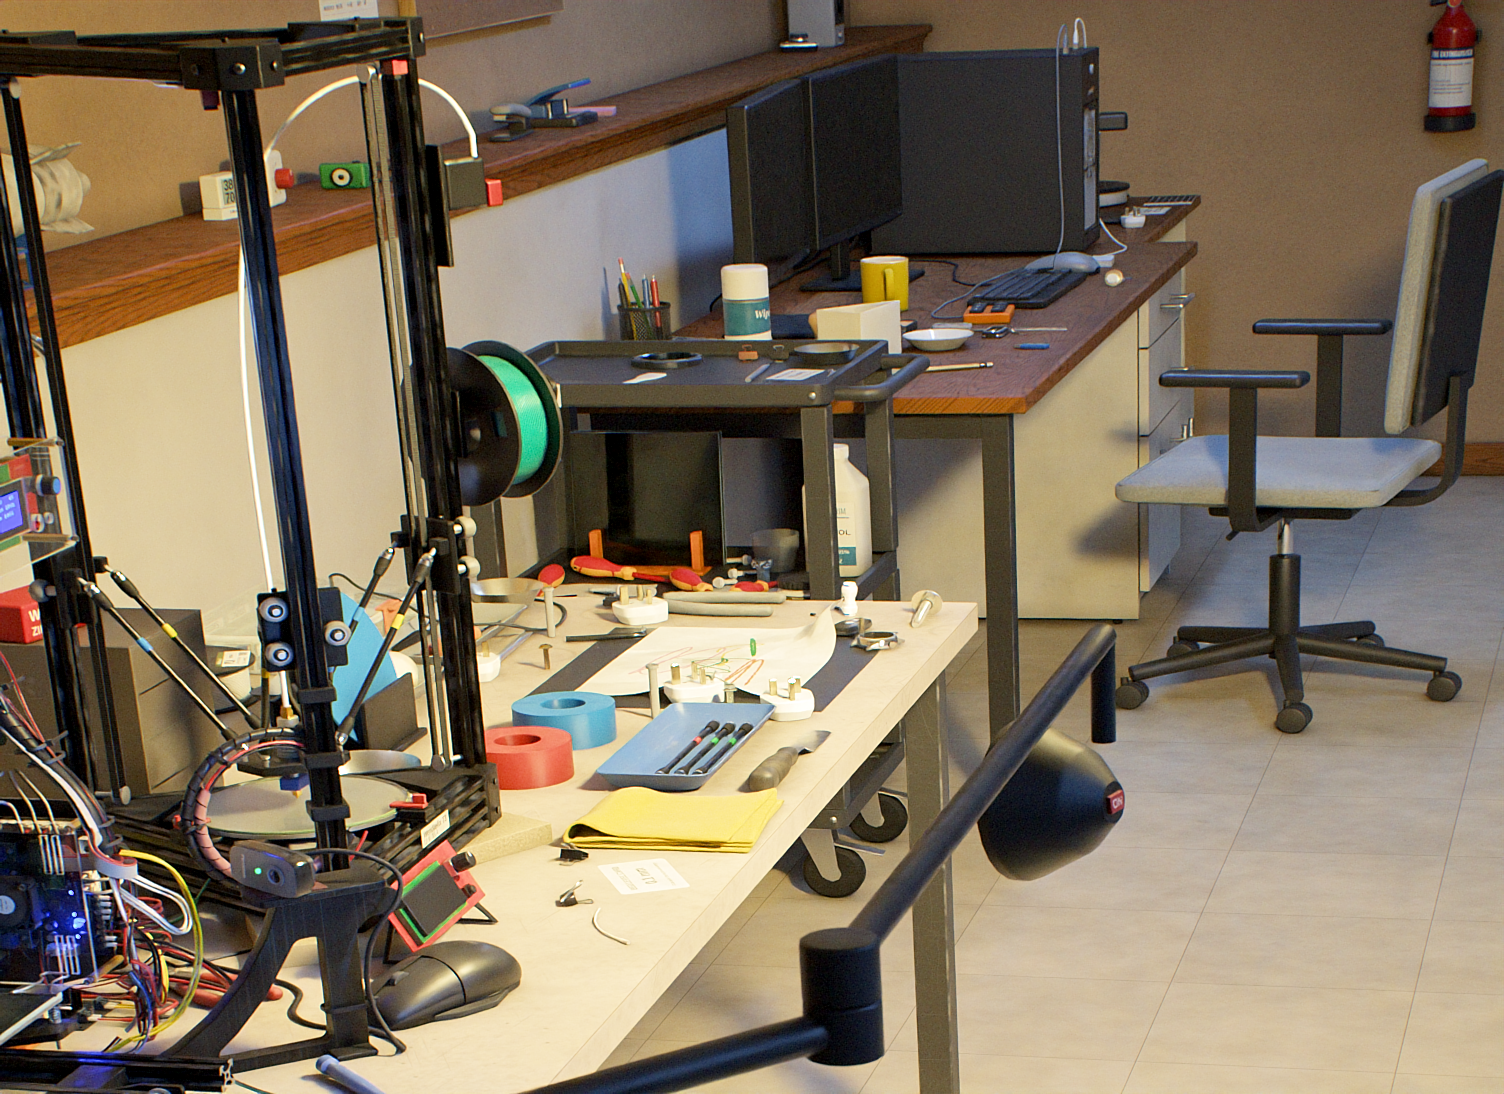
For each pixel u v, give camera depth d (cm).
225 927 254.4
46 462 254.5
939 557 637.8
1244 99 738.9
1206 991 433.8
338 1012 225.2
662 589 479.3
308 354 423.1
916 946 362.0
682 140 576.8
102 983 242.8
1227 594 655.6
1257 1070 405.7
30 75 238.3
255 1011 235.6
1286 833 500.0
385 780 266.3
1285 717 553.3
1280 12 730.3
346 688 296.9
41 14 385.3
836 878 476.0
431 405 259.7
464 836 267.1
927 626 342.2
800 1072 410.9
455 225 471.9
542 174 504.1
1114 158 750.0
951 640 339.4
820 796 288.7
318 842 244.8
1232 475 539.9
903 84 625.0
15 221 352.0
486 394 259.5
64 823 223.5
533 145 501.3
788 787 286.2
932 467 631.1
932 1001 364.2
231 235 399.7
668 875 263.0
